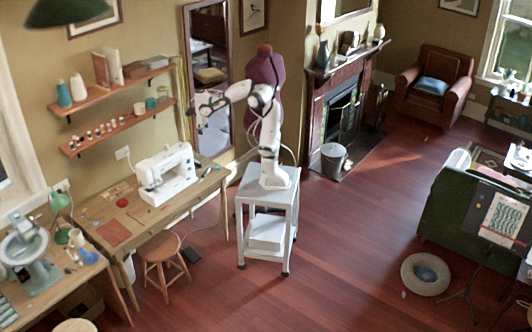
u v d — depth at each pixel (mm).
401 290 3025
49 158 2362
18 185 2341
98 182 2762
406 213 3758
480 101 5194
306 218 3701
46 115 2237
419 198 3939
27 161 2227
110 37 2390
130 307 2860
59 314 2752
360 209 3805
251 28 3420
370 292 3018
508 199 2281
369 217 3715
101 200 2729
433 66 5106
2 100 1954
